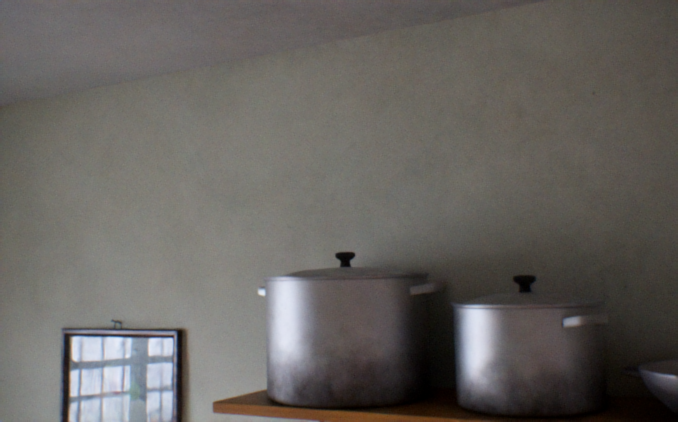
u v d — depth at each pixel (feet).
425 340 4.606
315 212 5.565
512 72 4.930
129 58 5.870
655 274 4.447
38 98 7.053
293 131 5.700
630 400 4.339
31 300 6.927
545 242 4.761
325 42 5.597
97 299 6.540
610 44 4.650
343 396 4.295
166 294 6.182
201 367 5.968
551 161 4.775
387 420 4.118
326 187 5.535
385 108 5.349
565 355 3.910
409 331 4.461
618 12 4.640
